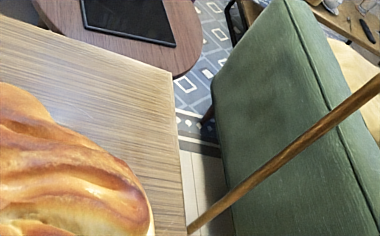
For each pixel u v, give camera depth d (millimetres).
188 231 800
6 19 227
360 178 671
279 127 891
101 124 225
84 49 252
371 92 455
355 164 686
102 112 231
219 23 1924
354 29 1791
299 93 849
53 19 547
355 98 472
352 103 475
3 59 210
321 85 803
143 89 264
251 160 959
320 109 787
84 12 586
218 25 1905
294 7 977
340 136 732
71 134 168
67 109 217
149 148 237
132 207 163
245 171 973
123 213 155
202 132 1365
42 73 221
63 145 154
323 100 791
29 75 215
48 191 140
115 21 618
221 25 1924
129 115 243
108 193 162
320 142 767
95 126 222
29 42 228
